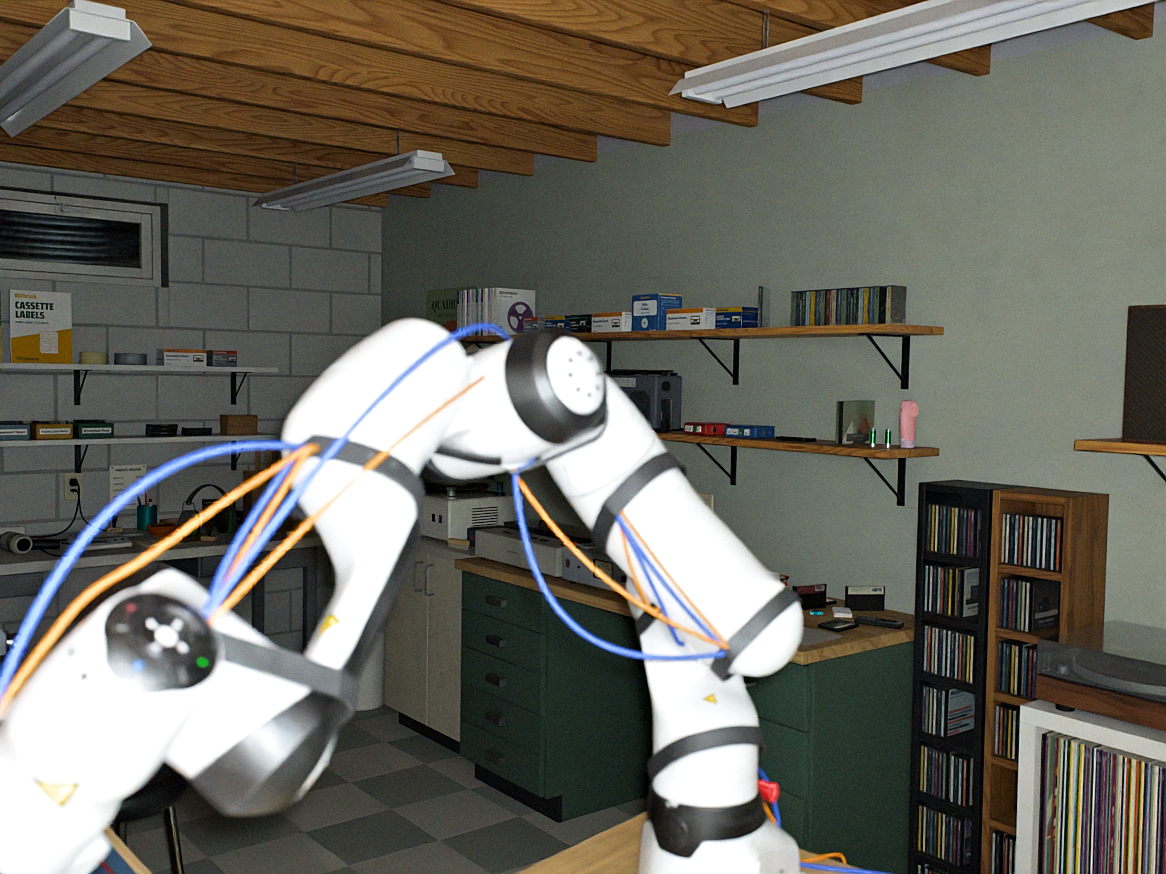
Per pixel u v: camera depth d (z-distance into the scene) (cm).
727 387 370.0
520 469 103.3
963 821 286.7
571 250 433.9
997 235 292.6
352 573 82.5
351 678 76.4
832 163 333.9
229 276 506.8
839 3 255.1
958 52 284.1
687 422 360.1
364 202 539.4
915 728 294.3
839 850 281.7
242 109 376.9
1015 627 272.7
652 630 118.8
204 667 63.9
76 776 61.9
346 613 79.4
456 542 416.5
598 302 421.8
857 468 329.4
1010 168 289.4
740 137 362.8
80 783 62.1
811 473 343.0
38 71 260.0
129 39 220.7
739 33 292.7
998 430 293.7
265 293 517.7
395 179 377.3
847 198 329.9
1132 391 237.9
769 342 355.1
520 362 94.8
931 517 290.5
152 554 70.8
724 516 372.6
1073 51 276.0
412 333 93.1
